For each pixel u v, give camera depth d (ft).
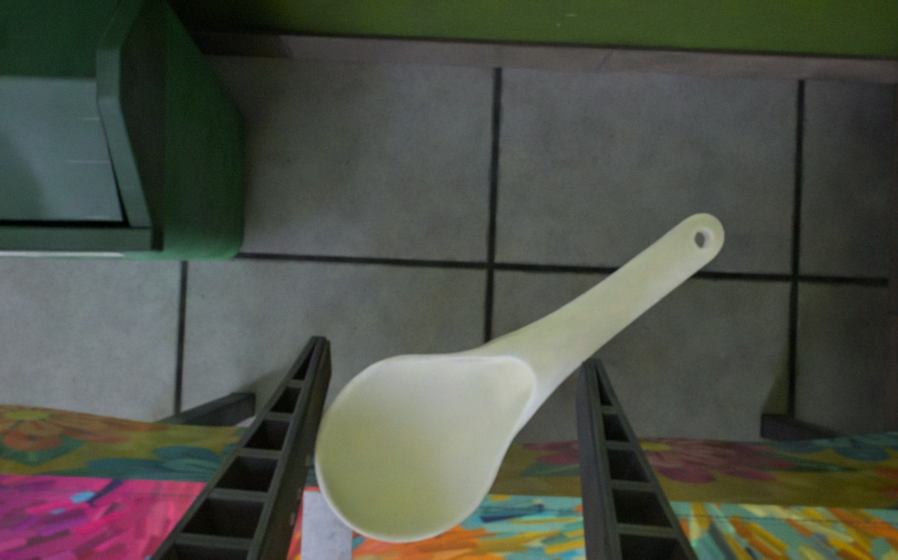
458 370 0.696
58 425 1.266
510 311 3.387
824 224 3.399
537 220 3.397
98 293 3.386
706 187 3.402
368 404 0.680
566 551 0.916
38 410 1.346
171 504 0.917
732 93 3.412
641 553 0.545
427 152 3.404
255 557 0.502
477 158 3.404
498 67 3.414
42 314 3.384
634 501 0.572
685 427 3.376
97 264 3.389
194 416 2.578
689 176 3.403
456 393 0.707
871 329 3.388
